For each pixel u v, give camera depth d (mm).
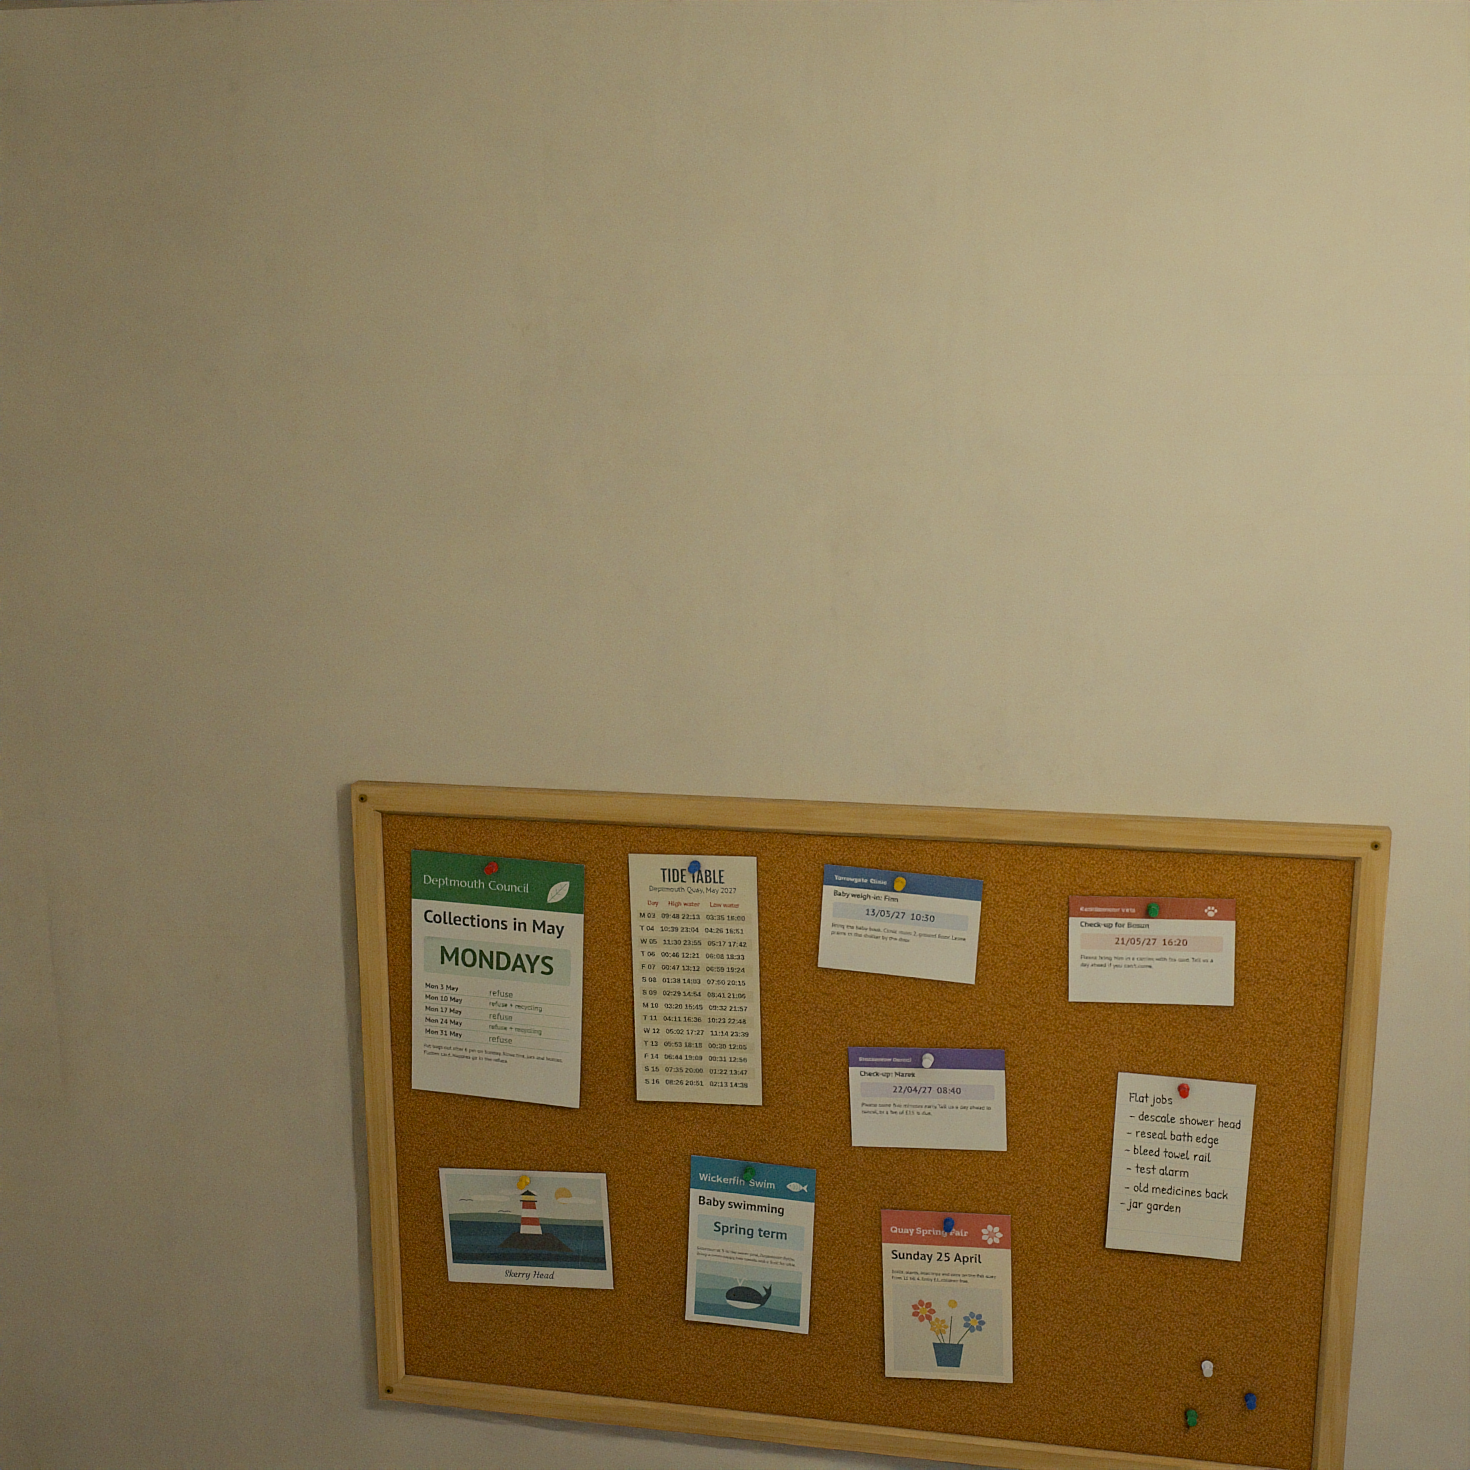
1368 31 1319
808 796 1515
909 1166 1553
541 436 1495
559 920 1565
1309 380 1375
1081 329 1399
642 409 1475
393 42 1452
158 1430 1768
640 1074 1577
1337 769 1430
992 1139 1531
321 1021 1644
